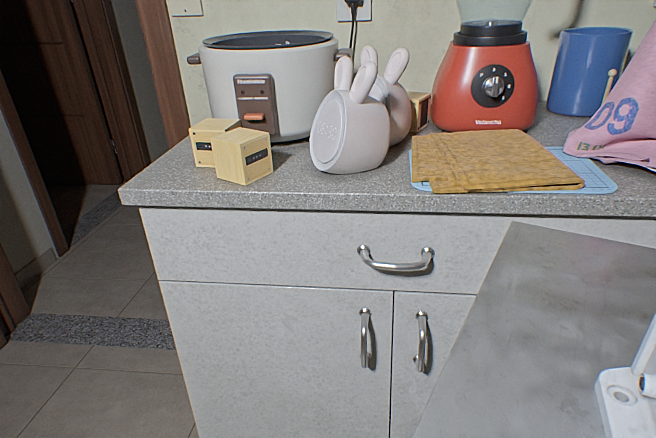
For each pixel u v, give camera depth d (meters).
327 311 0.753
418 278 0.698
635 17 0.940
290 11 1.016
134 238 2.293
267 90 0.724
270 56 0.713
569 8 0.946
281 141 0.806
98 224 2.445
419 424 0.306
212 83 0.775
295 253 0.706
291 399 0.866
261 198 0.650
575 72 0.868
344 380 0.824
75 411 1.372
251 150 0.656
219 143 0.659
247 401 0.885
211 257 0.730
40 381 1.484
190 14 1.039
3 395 1.441
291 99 0.754
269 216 0.680
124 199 0.681
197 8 1.031
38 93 2.680
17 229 1.926
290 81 0.739
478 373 0.343
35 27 2.499
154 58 1.094
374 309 0.738
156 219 0.709
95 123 2.724
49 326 1.721
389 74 0.743
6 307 1.685
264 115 0.742
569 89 0.885
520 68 0.774
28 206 1.980
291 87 0.744
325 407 0.865
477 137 0.759
